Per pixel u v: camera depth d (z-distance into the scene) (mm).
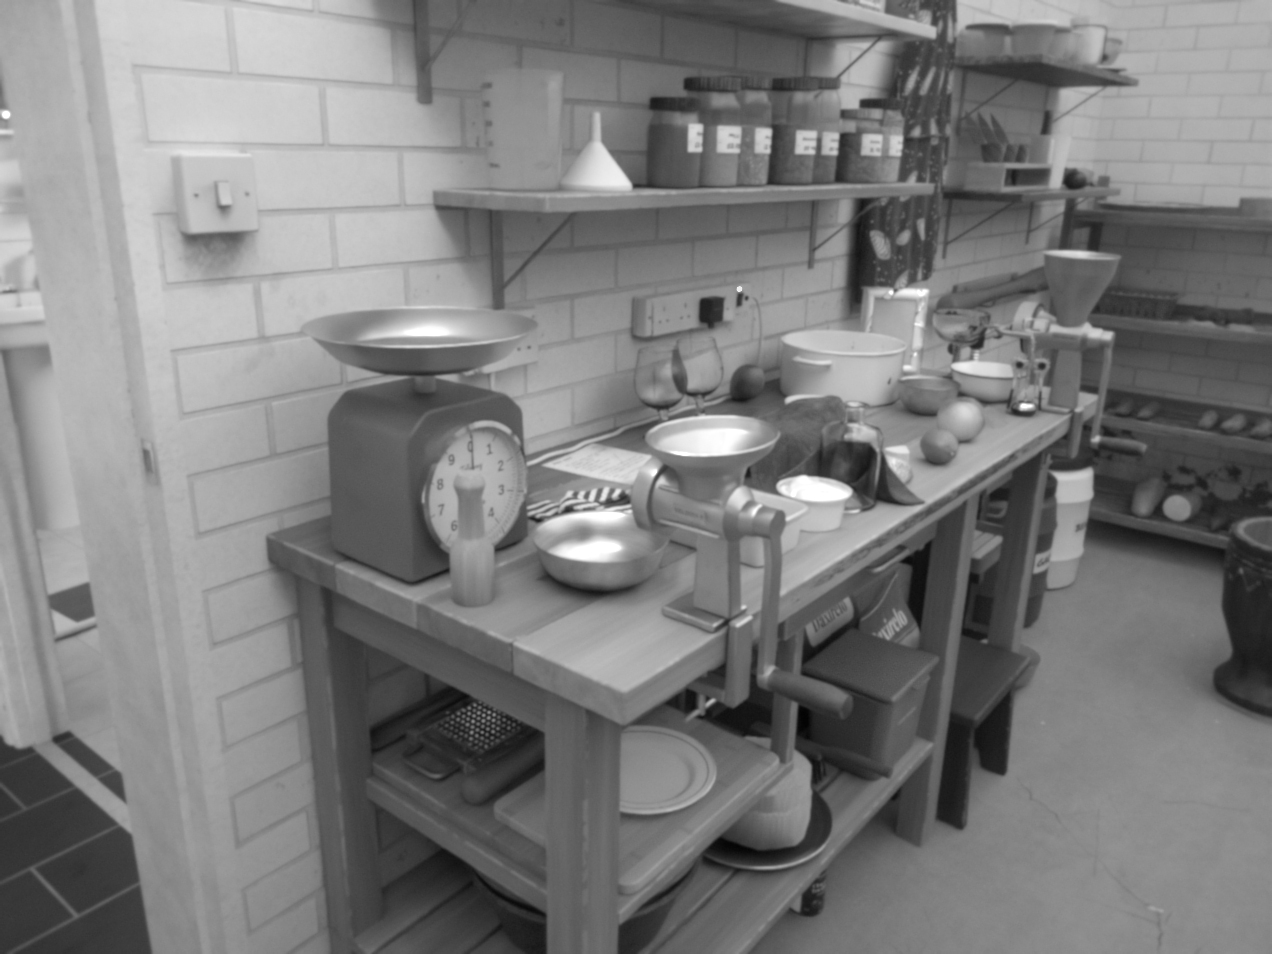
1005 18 2788
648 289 1784
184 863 1353
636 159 1682
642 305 1742
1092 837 2088
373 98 1259
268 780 1358
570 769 1041
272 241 1193
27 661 2265
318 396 1290
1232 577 2553
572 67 1520
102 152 1050
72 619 2865
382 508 1123
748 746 1441
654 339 1829
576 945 1108
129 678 1351
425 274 1384
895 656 1896
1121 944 1805
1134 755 2379
